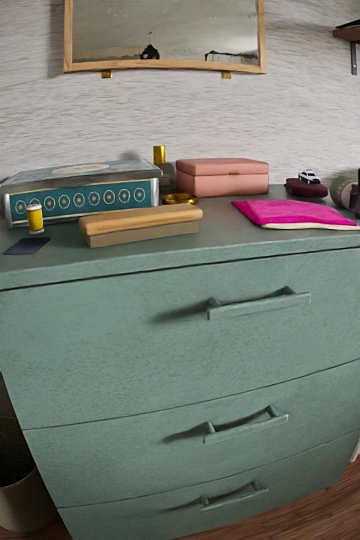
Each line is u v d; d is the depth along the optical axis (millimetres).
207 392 594
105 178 593
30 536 807
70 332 485
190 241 507
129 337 513
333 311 604
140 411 572
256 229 558
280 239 514
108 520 683
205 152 874
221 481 716
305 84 861
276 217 567
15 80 681
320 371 659
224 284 521
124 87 759
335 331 625
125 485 642
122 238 501
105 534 706
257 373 608
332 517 851
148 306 502
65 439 557
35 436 540
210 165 742
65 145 778
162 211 518
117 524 697
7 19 608
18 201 579
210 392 596
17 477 931
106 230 484
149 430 595
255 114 865
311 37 805
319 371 659
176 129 832
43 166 783
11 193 571
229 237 522
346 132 949
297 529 834
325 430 749
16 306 450
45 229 586
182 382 571
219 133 863
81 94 740
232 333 559
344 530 800
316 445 765
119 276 474
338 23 800
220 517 790
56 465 577
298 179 841
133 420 577
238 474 722
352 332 641
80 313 479
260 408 648
